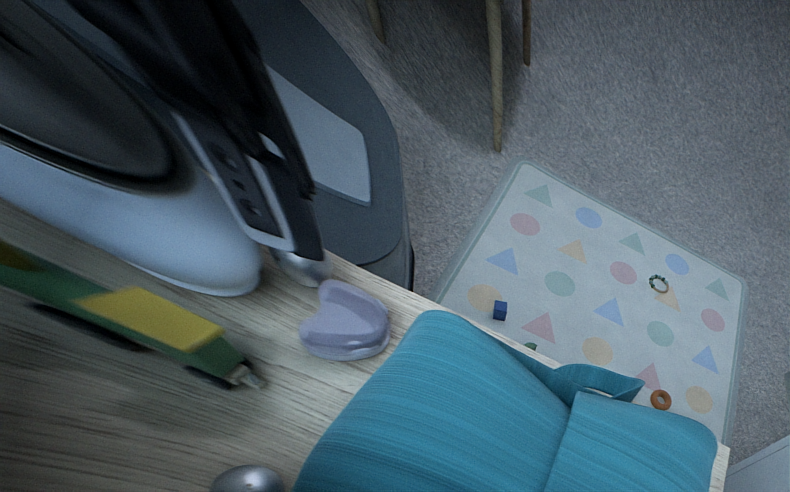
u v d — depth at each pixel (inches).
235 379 13.26
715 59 77.43
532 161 57.43
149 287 14.11
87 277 13.82
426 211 49.07
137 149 12.31
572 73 65.15
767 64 81.44
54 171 11.97
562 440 10.25
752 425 54.91
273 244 11.29
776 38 82.95
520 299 48.86
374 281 16.61
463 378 10.43
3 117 11.76
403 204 35.46
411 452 9.39
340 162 32.43
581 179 59.97
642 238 59.50
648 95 70.36
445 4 58.55
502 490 9.58
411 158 50.71
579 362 48.70
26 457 12.18
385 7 54.88
